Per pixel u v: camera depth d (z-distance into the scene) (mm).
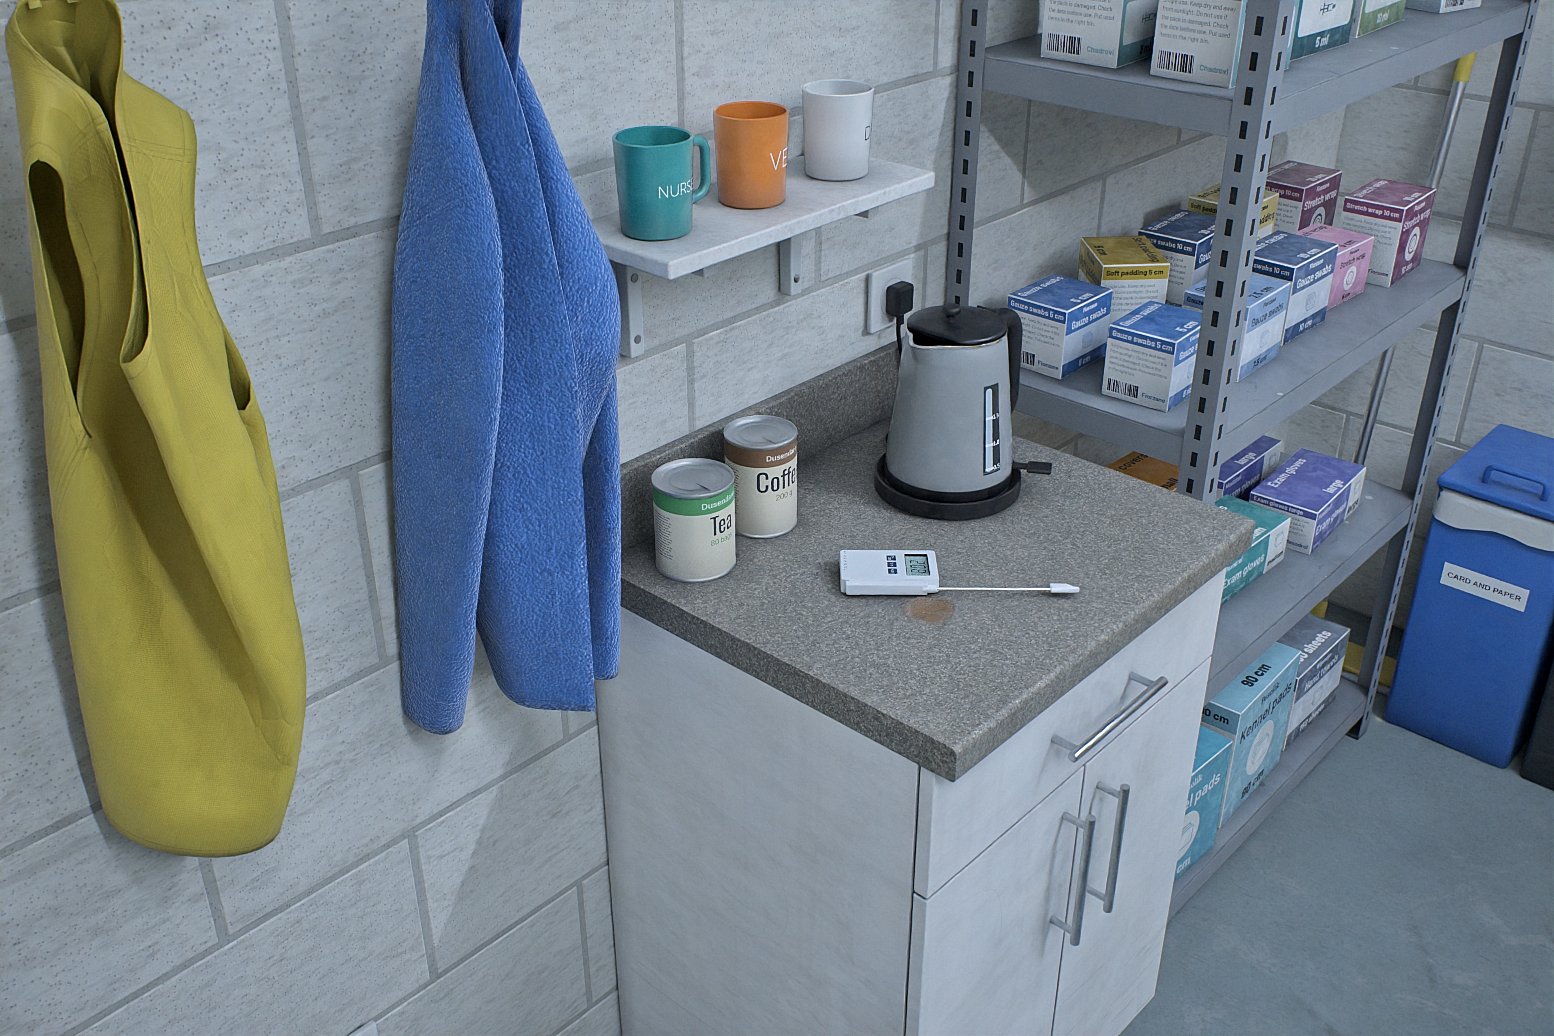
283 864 1520
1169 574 1672
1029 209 2169
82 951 1374
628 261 1458
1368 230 2357
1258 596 2360
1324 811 2705
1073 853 1770
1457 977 2355
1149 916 2050
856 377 1947
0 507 1180
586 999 1997
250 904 1505
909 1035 1614
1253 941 2422
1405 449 3079
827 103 1610
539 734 1748
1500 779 2785
